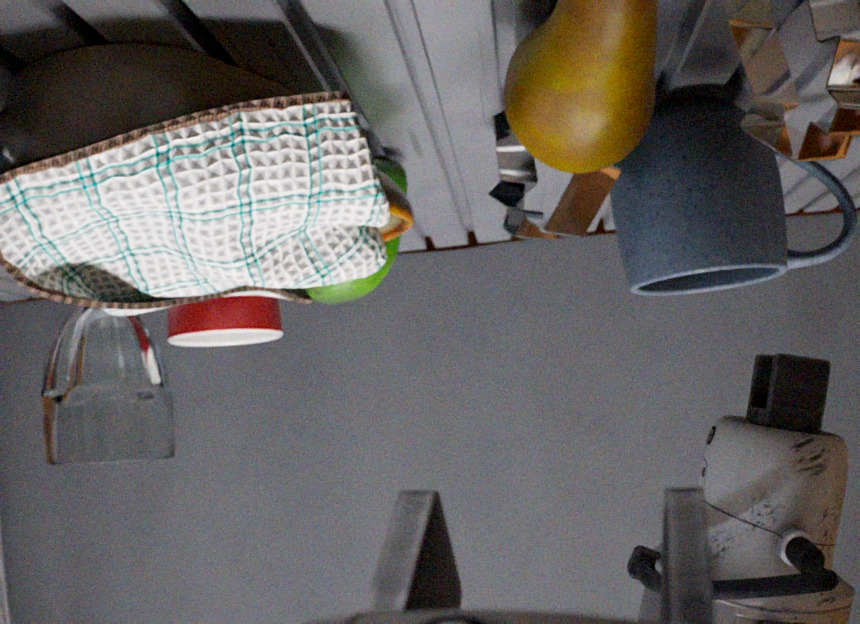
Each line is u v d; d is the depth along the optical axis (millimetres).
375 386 716
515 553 689
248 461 735
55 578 742
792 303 685
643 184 379
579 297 714
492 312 718
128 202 266
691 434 683
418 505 82
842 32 245
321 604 704
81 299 294
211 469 733
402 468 708
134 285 321
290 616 711
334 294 452
